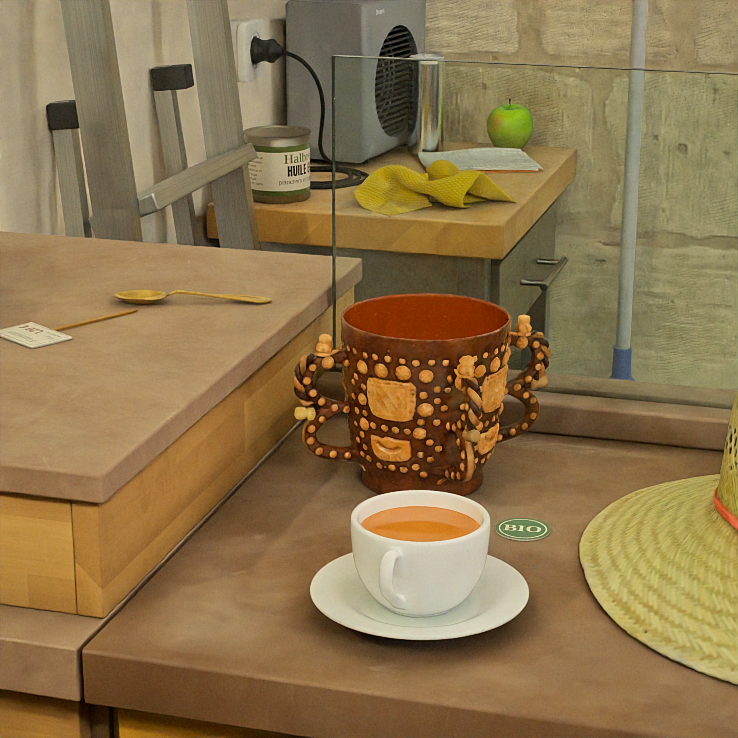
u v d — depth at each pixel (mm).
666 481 1416
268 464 1450
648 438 1495
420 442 1344
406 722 1075
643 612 1159
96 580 1163
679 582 1174
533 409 1429
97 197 1934
